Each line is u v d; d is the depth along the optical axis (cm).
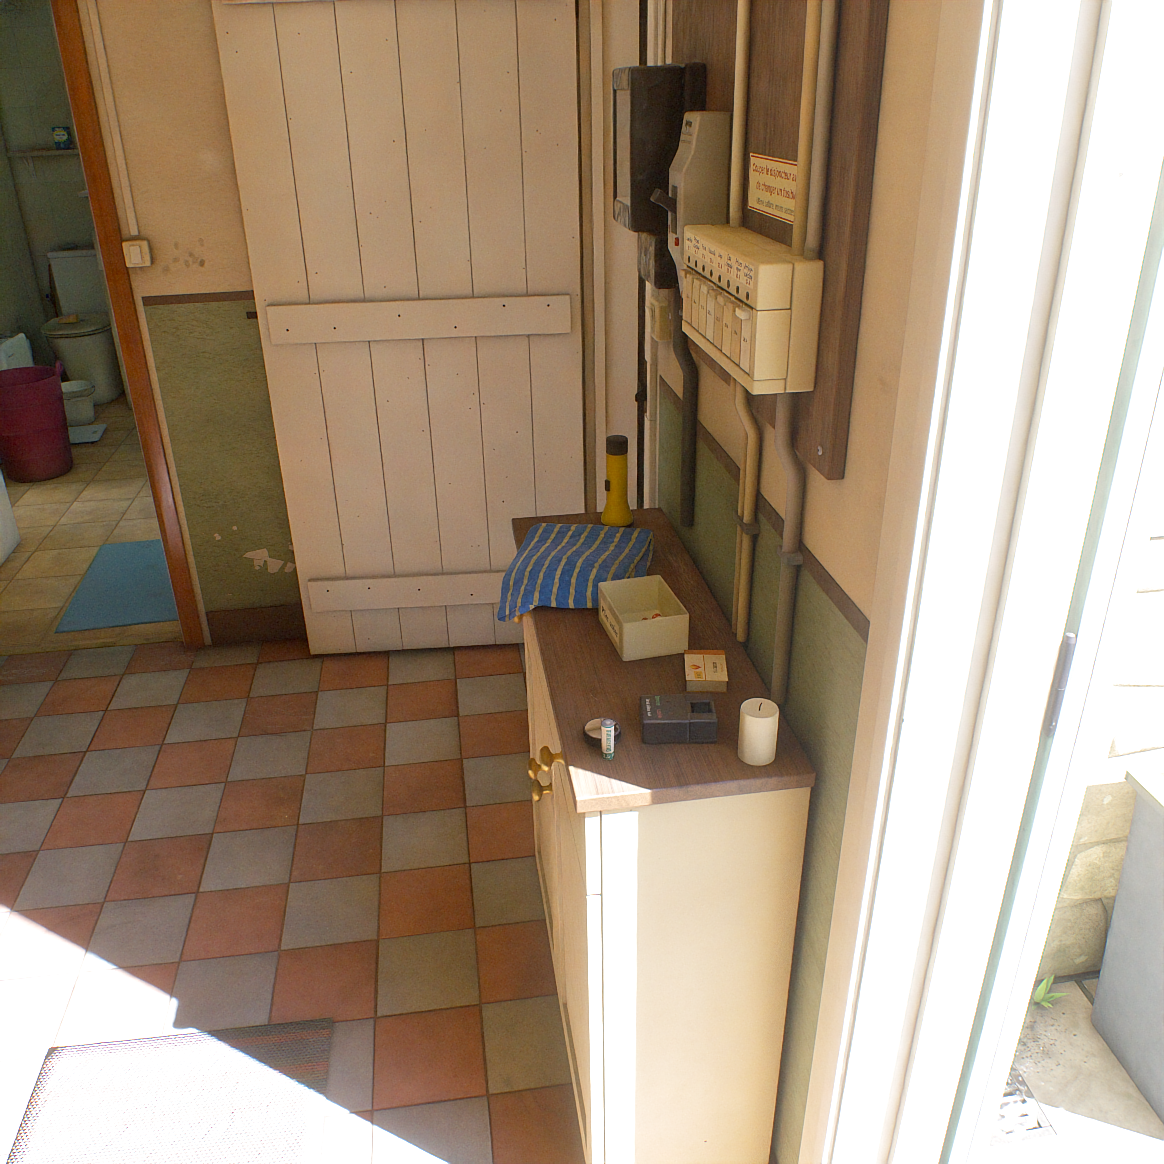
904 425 86.2
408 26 236.8
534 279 265.4
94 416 549.1
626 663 138.1
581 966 142.9
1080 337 79.0
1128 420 84.3
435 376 274.8
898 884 104.6
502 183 254.2
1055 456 83.4
